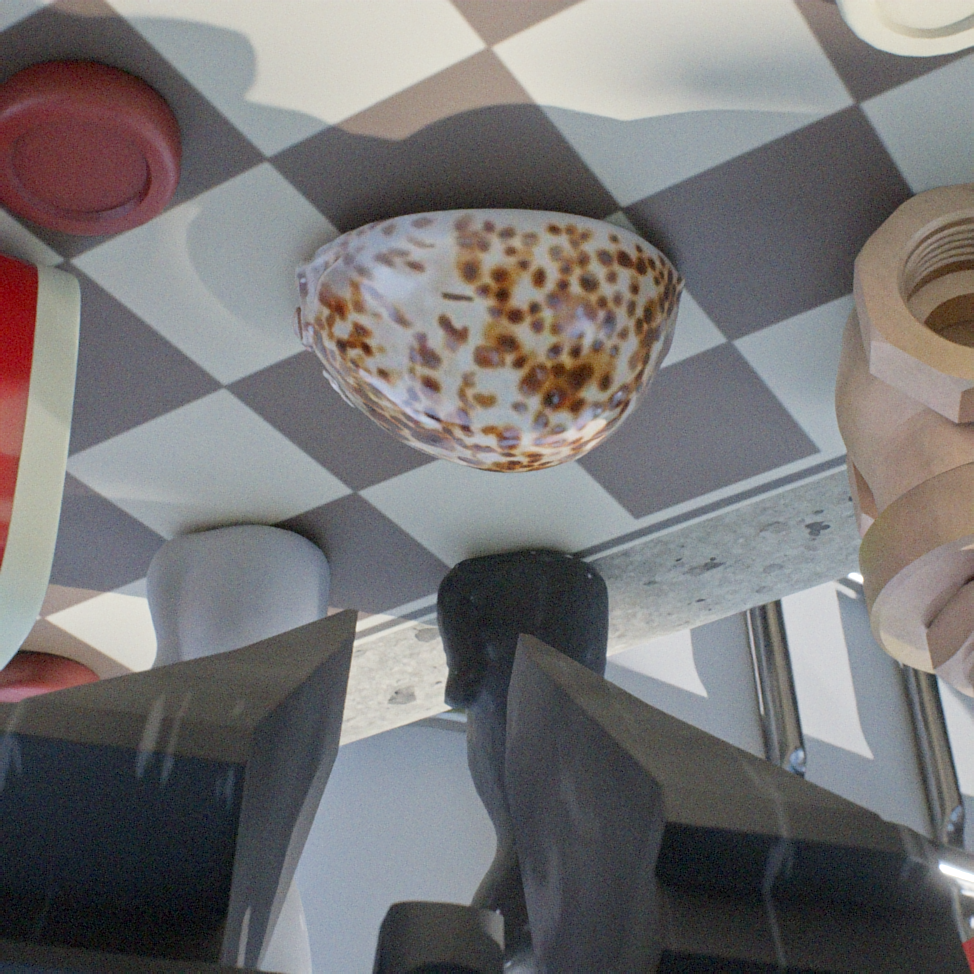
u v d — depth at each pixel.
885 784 1.233
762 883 0.170
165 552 0.436
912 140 0.345
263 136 0.336
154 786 0.165
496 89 0.329
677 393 0.407
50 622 0.475
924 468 0.342
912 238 0.349
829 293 0.381
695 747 0.191
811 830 0.169
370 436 0.415
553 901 0.208
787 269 0.374
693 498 0.442
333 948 0.925
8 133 0.318
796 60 0.327
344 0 0.311
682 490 0.439
